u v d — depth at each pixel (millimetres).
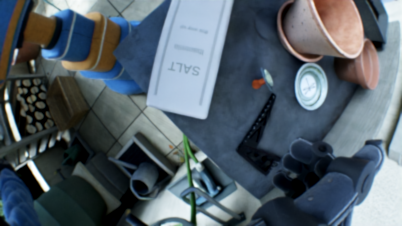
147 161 1059
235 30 243
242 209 391
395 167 91
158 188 993
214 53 173
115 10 952
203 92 179
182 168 1094
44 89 893
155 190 1081
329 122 281
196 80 176
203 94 179
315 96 256
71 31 297
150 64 244
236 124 267
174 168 1136
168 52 170
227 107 262
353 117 236
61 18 257
